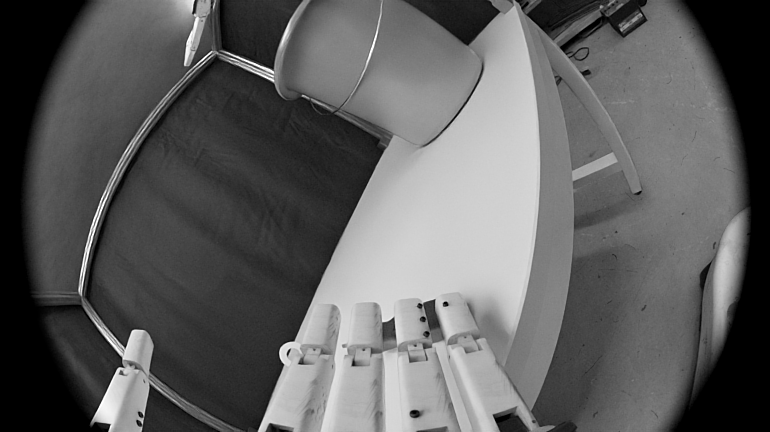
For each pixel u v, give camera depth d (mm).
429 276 191
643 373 211
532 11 1328
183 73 1563
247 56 819
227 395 516
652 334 263
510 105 196
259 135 815
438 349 131
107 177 1031
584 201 803
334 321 100
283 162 825
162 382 392
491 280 125
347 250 590
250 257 704
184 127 694
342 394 58
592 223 722
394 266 269
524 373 100
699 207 197
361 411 50
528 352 92
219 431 412
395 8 260
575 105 1028
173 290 551
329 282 600
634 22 409
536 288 103
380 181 661
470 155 231
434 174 301
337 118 954
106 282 390
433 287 177
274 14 595
